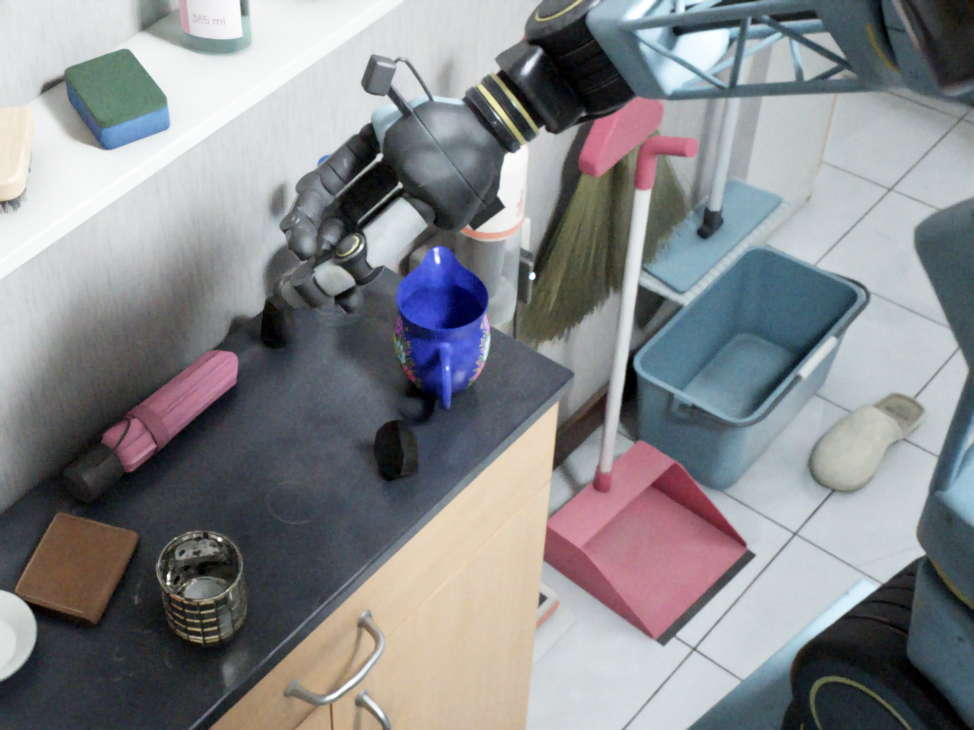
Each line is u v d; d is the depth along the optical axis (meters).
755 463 2.576
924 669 0.922
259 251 1.705
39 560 1.481
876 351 2.726
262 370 1.658
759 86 0.920
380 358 1.648
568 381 1.594
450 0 1.749
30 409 1.541
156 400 1.581
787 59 2.619
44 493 1.568
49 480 1.580
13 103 1.330
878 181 3.058
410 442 1.491
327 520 1.494
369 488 1.517
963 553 0.858
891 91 3.264
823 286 2.618
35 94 1.344
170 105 1.310
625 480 2.468
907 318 2.775
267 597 1.436
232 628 1.395
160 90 1.273
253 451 1.573
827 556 2.421
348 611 1.492
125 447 1.542
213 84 1.325
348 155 1.141
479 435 1.550
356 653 1.553
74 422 1.604
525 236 2.082
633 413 2.692
